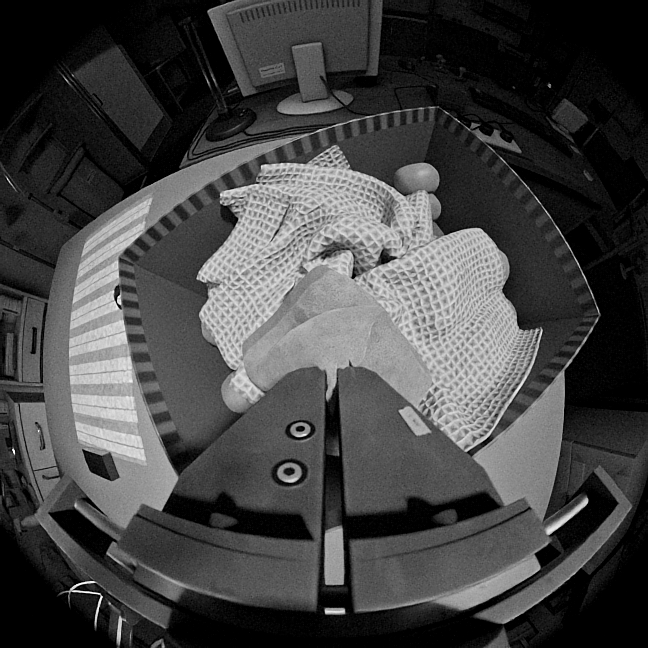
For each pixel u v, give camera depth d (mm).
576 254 1032
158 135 1486
